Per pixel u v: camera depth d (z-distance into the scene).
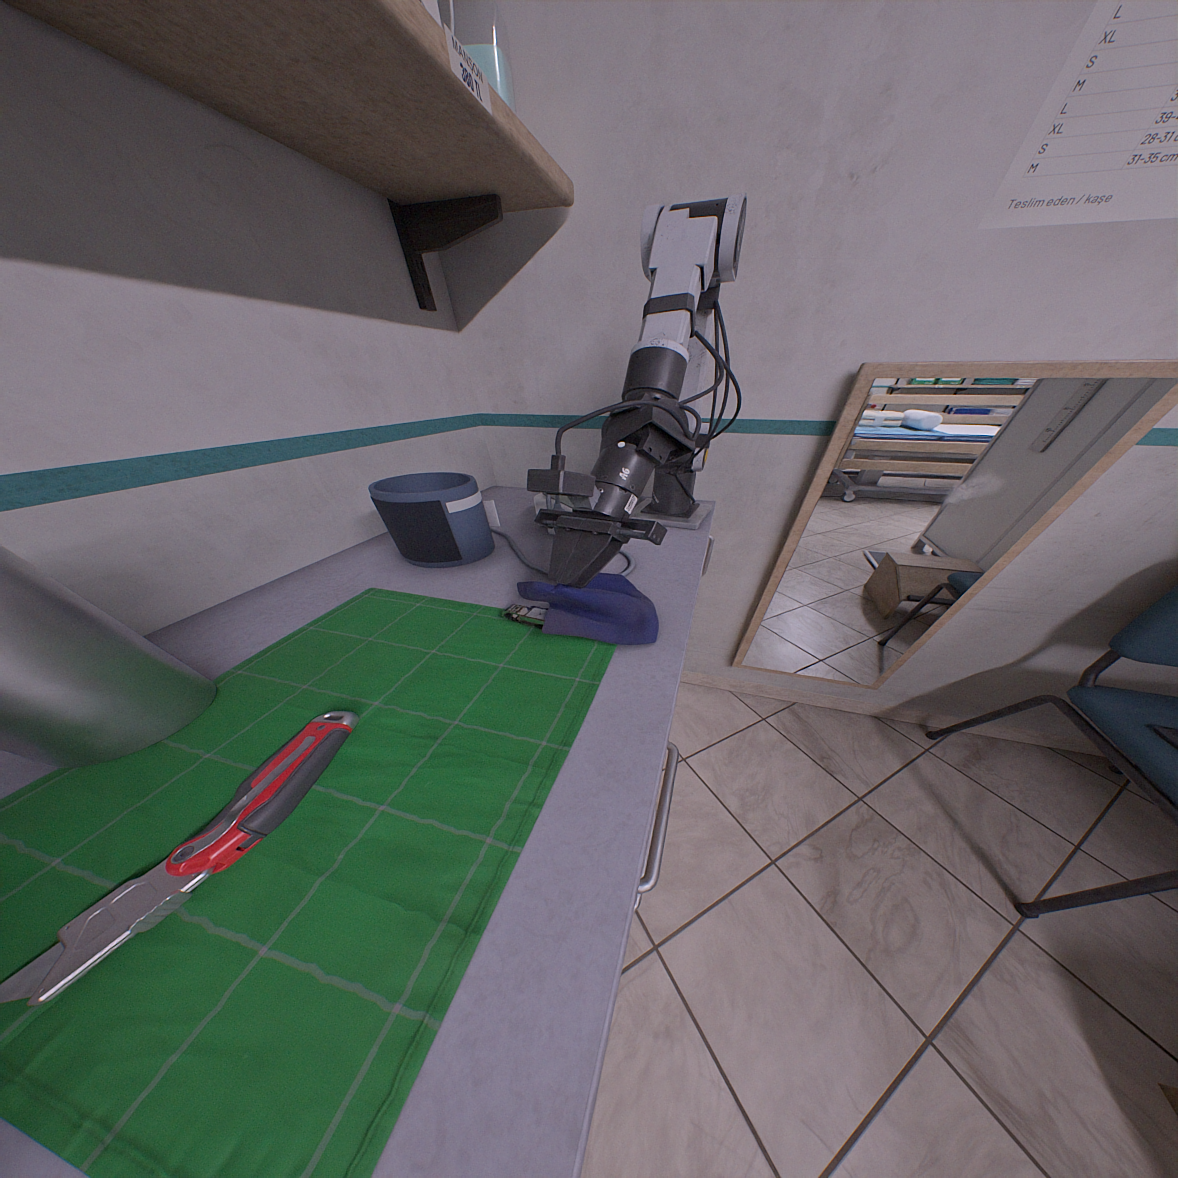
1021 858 0.815
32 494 0.284
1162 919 0.723
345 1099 0.127
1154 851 0.827
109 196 0.288
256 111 0.322
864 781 0.972
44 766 0.237
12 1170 0.116
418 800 0.217
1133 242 0.419
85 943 0.154
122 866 0.188
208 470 0.379
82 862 0.189
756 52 0.392
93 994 0.149
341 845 0.196
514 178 0.429
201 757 0.242
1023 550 0.689
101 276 0.292
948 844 0.840
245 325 0.381
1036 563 0.700
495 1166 0.117
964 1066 0.569
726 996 0.633
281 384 0.423
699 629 1.071
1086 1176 0.490
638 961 0.672
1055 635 0.799
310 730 0.242
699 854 0.823
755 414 0.638
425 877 0.184
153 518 0.349
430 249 0.522
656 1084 0.554
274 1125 0.123
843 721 1.142
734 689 1.244
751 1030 0.600
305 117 0.329
